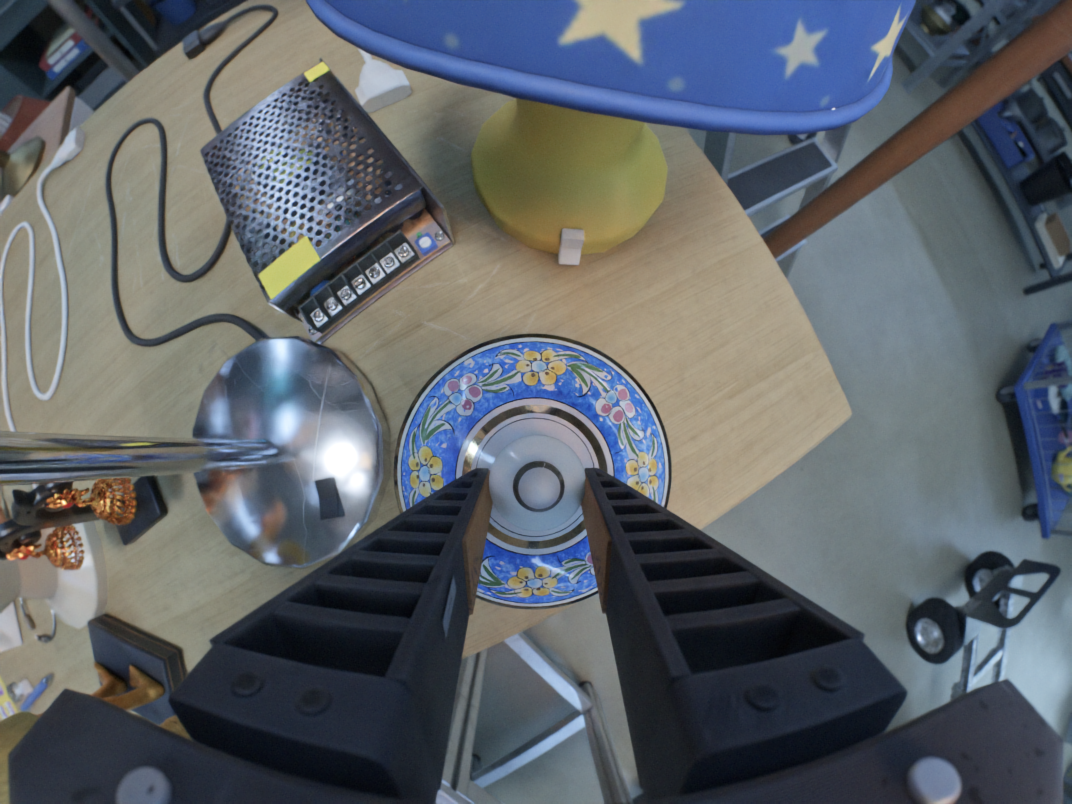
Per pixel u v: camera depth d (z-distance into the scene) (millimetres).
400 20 59
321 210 182
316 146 183
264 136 181
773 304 237
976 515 1167
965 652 862
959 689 854
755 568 70
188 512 199
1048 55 73
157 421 202
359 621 55
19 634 160
